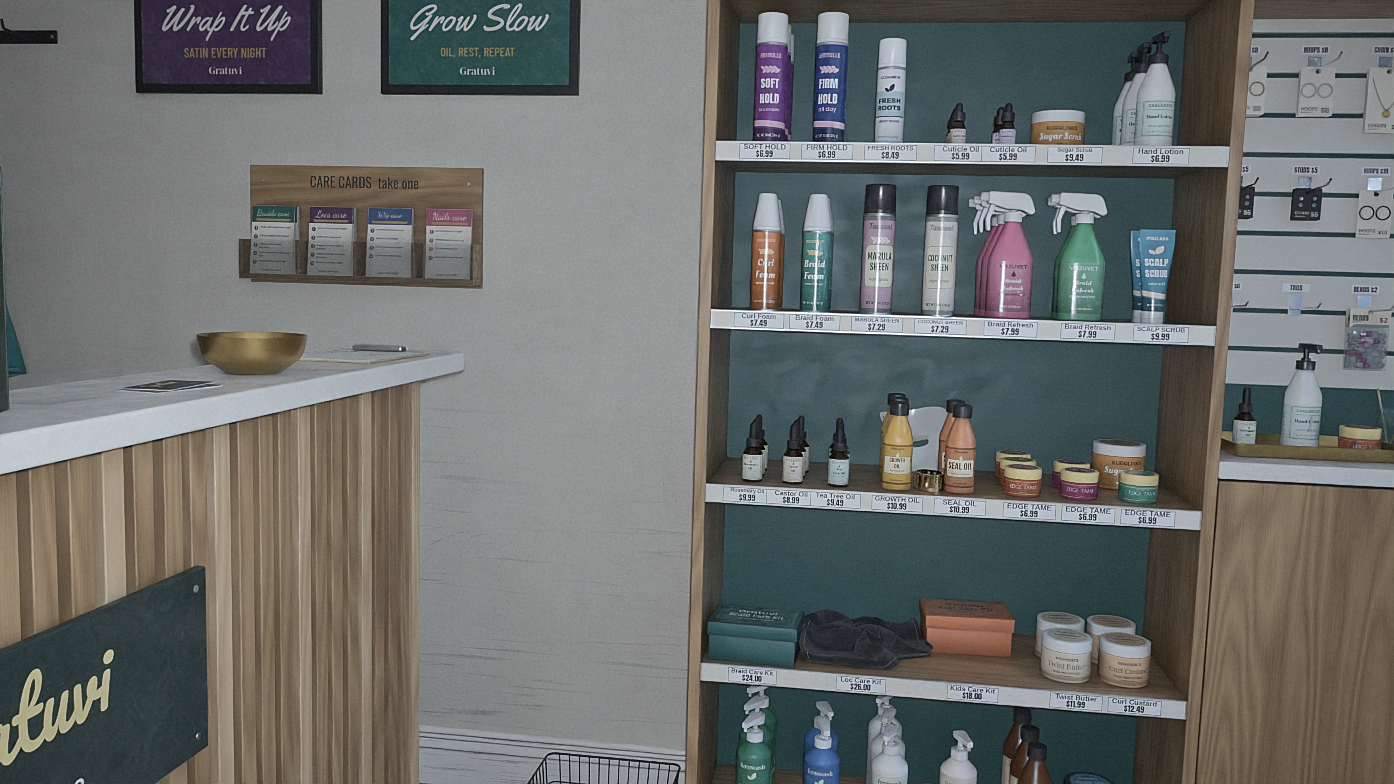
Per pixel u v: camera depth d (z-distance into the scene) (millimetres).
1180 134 2132
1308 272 2141
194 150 2480
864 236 2000
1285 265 2137
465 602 2488
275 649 1360
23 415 909
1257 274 2147
